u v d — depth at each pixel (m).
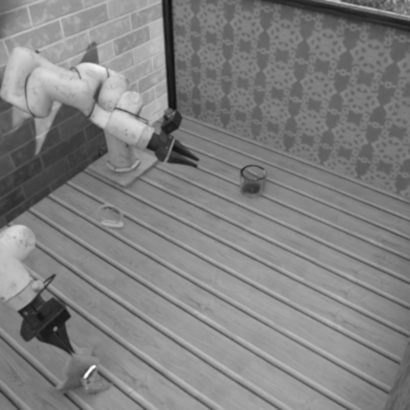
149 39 1.750
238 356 0.958
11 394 0.890
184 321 1.031
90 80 1.275
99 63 1.575
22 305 0.764
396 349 0.958
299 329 1.007
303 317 1.033
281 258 1.179
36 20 1.277
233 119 1.638
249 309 1.054
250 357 0.955
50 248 1.219
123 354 0.965
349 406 0.862
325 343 0.977
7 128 1.355
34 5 1.248
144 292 1.099
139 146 1.183
